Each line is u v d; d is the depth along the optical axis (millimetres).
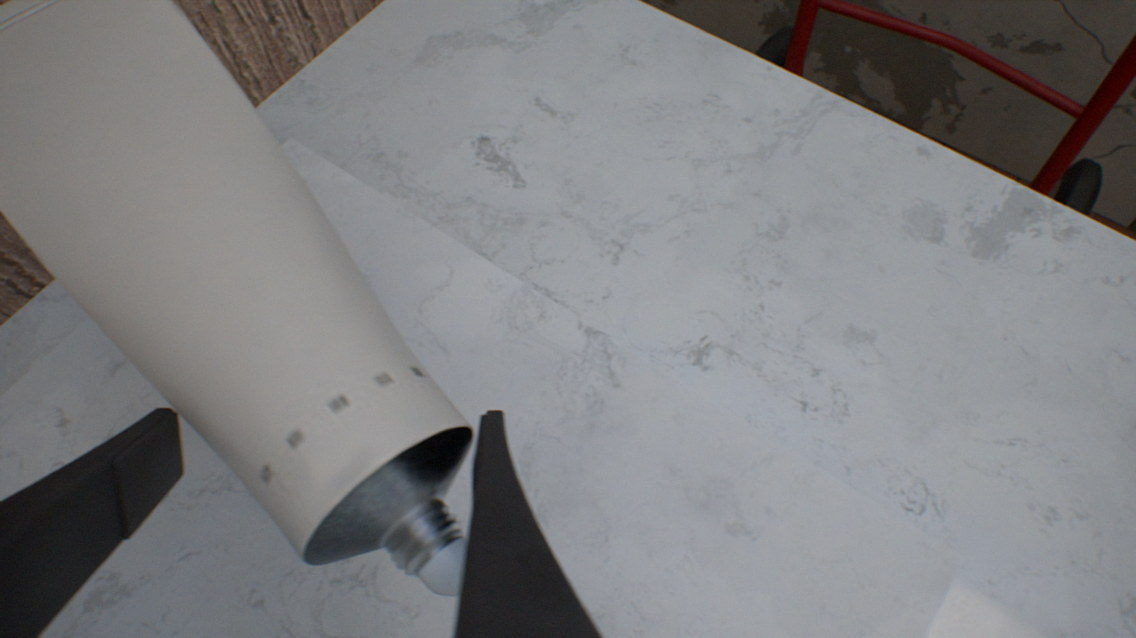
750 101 383
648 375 315
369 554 284
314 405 149
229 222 170
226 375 155
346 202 356
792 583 278
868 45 1318
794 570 280
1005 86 1231
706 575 279
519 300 332
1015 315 327
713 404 309
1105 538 284
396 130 377
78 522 133
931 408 309
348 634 271
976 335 323
